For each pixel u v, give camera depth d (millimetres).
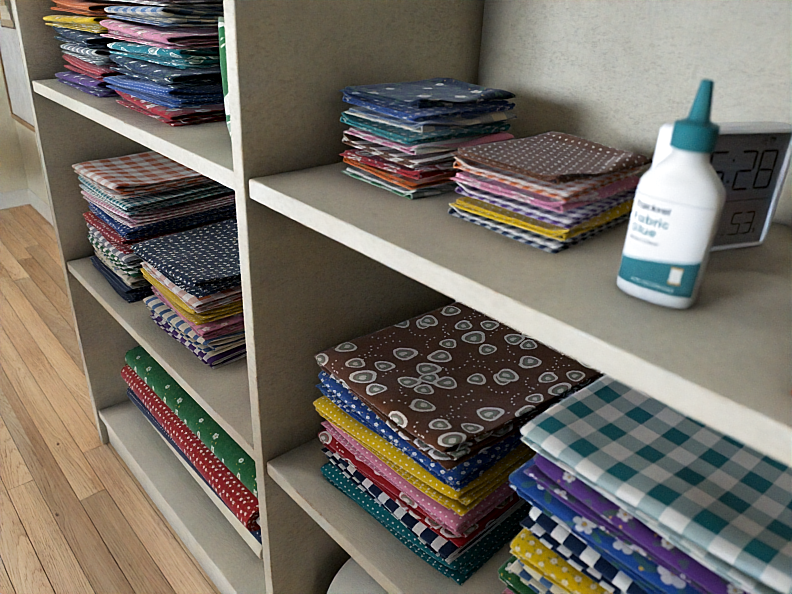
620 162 507
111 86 896
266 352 708
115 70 890
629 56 629
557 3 670
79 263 1259
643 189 386
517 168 482
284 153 627
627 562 432
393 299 825
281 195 572
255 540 1082
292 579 901
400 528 664
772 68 536
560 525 485
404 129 593
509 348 737
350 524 689
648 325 378
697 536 390
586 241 500
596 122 677
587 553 464
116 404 1461
